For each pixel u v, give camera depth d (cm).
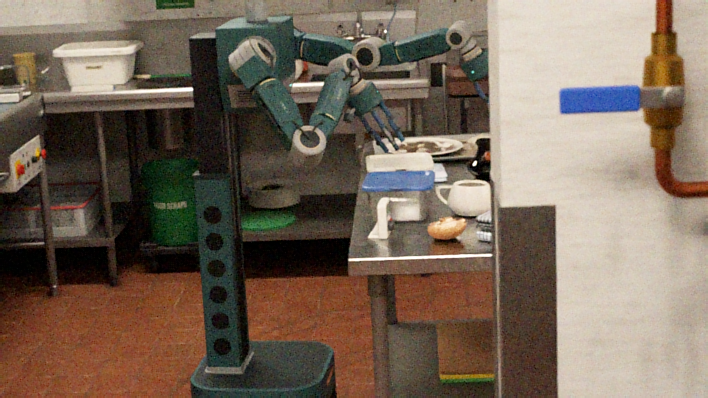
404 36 642.1
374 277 320.8
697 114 117.8
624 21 116.1
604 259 121.2
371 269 315.6
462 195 345.5
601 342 123.1
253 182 649.5
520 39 116.8
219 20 644.7
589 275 121.6
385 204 329.0
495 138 126.3
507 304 122.4
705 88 117.2
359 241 329.8
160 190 608.8
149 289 597.4
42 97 577.7
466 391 396.9
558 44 116.8
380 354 325.8
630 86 109.3
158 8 645.8
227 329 416.9
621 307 122.2
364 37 636.8
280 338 524.9
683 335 122.6
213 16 646.0
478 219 324.9
